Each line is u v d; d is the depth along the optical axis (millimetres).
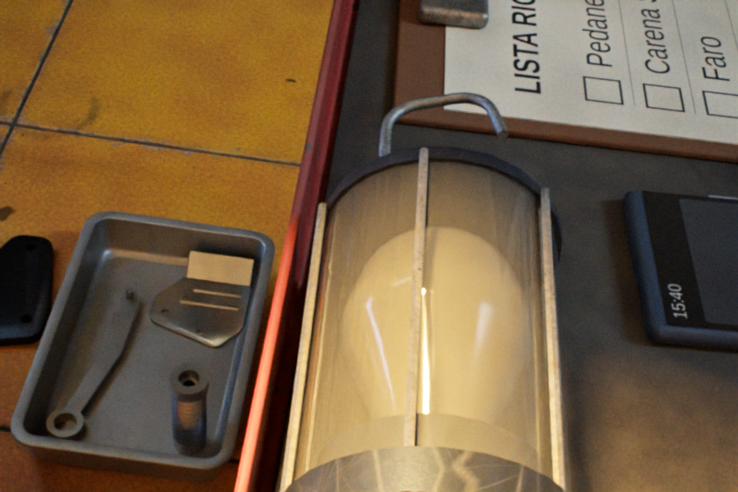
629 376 399
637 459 376
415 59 500
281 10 1305
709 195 457
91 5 1275
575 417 385
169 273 1019
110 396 926
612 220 451
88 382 923
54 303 938
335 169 454
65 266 1018
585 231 445
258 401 333
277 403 379
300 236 410
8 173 1088
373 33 516
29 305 972
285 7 1309
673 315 408
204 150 1138
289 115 1185
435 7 512
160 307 988
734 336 406
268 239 1009
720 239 437
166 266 1024
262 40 1264
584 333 410
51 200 1070
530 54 510
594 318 415
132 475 884
